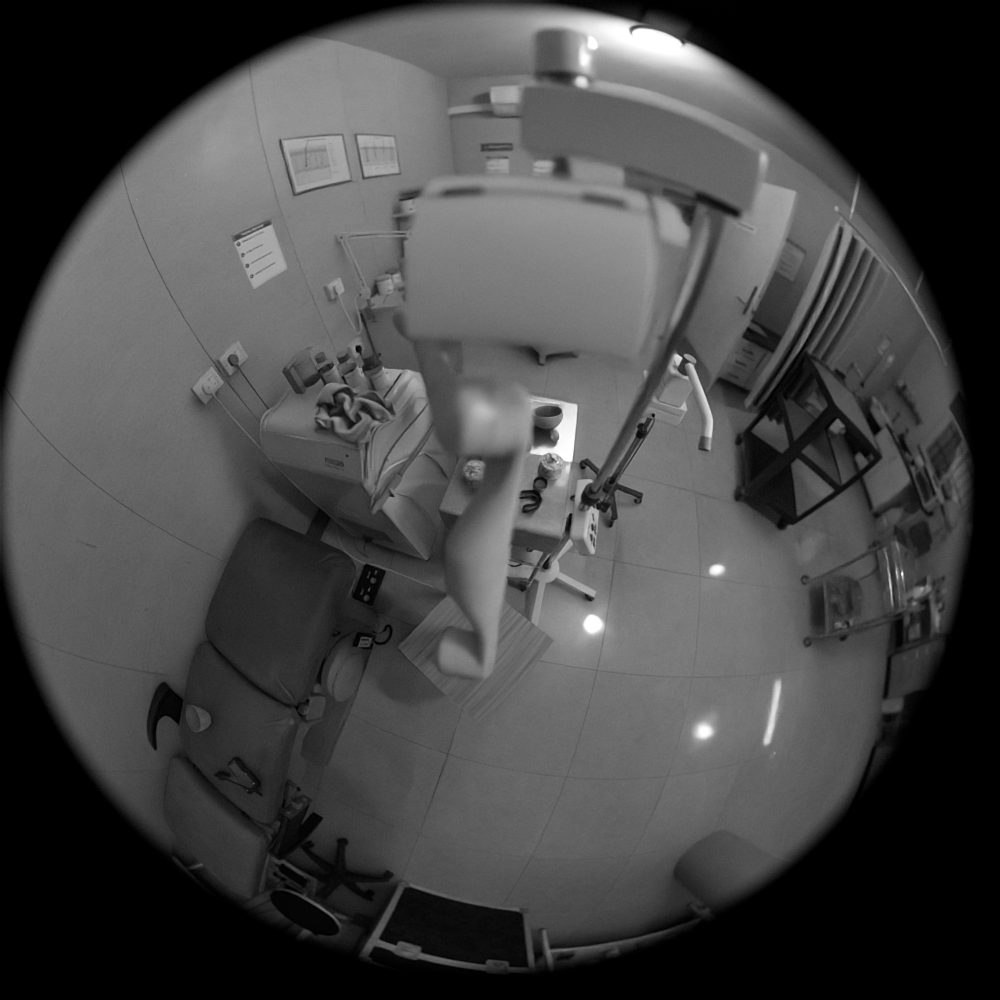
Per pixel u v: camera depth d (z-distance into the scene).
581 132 0.105
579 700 1.077
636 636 1.211
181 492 0.652
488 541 0.347
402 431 0.818
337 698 0.902
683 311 0.248
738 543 1.399
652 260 0.157
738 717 0.844
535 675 1.161
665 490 1.631
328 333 1.220
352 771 0.876
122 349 0.295
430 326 0.228
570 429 0.869
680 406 0.867
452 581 0.372
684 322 0.259
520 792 0.837
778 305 1.504
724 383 2.234
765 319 1.724
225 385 0.755
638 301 0.177
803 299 0.778
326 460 0.702
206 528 0.782
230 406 0.807
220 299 0.587
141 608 0.450
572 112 0.087
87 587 0.231
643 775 0.800
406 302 0.217
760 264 0.944
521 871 0.521
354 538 1.557
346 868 0.424
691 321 2.082
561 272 0.180
